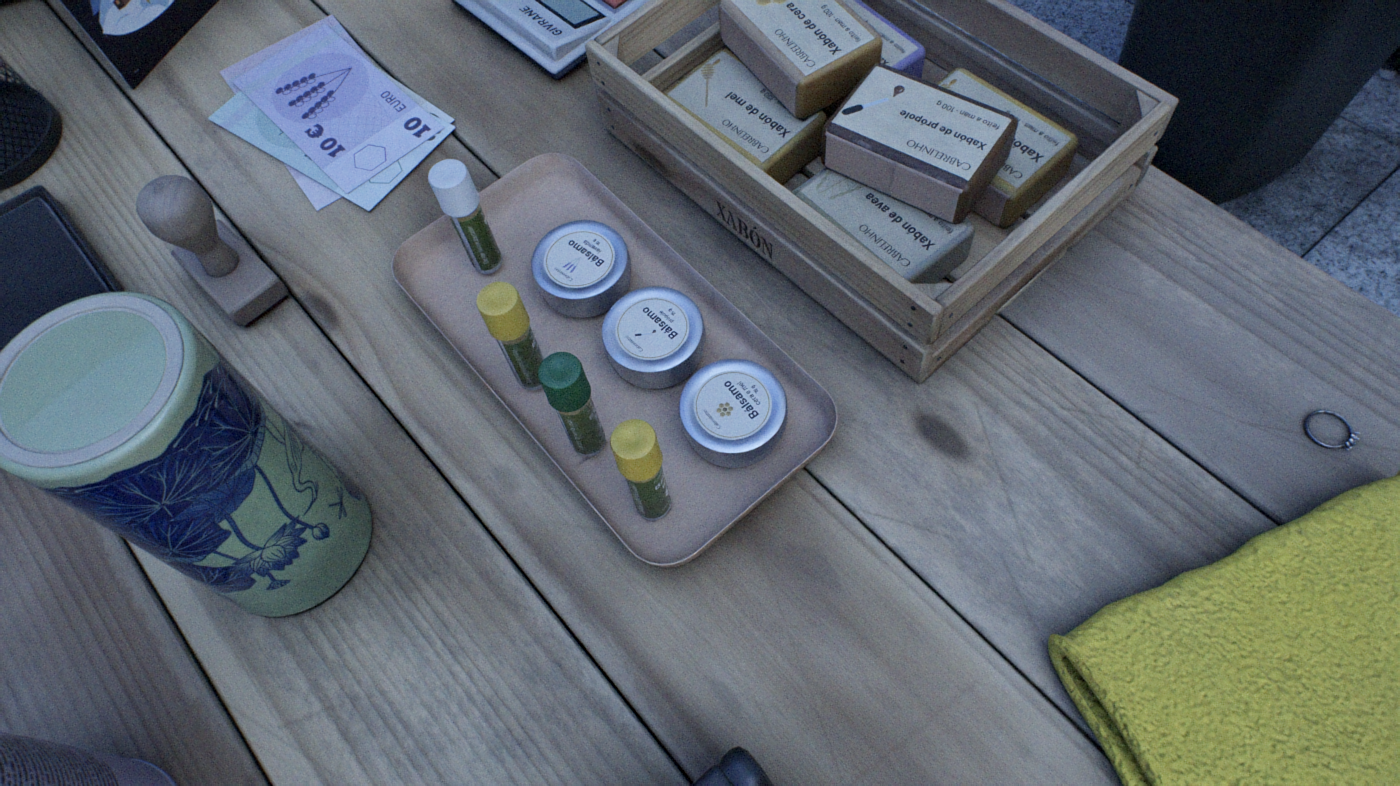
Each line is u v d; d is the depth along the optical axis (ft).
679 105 1.657
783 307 1.571
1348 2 3.638
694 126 1.503
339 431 1.522
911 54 1.673
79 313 1.050
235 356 1.608
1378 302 4.462
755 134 1.611
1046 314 1.523
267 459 1.147
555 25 1.834
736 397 1.406
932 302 1.310
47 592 1.428
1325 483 1.355
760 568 1.357
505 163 1.772
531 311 1.603
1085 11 5.525
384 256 1.686
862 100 1.508
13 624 1.408
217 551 1.161
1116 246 1.574
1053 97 1.610
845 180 1.547
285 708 1.318
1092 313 1.517
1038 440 1.420
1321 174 4.841
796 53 1.569
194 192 1.485
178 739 1.309
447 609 1.366
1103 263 1.560
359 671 1.334
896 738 1.235
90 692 1.350
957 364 1.493
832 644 1.298
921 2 1.703
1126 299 1.524
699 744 1.250
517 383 1.536
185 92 1.926
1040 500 1.375
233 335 1.629
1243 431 1.401
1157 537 1.337
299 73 1.916
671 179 1.687
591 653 1.322
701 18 1.916
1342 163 4.863
